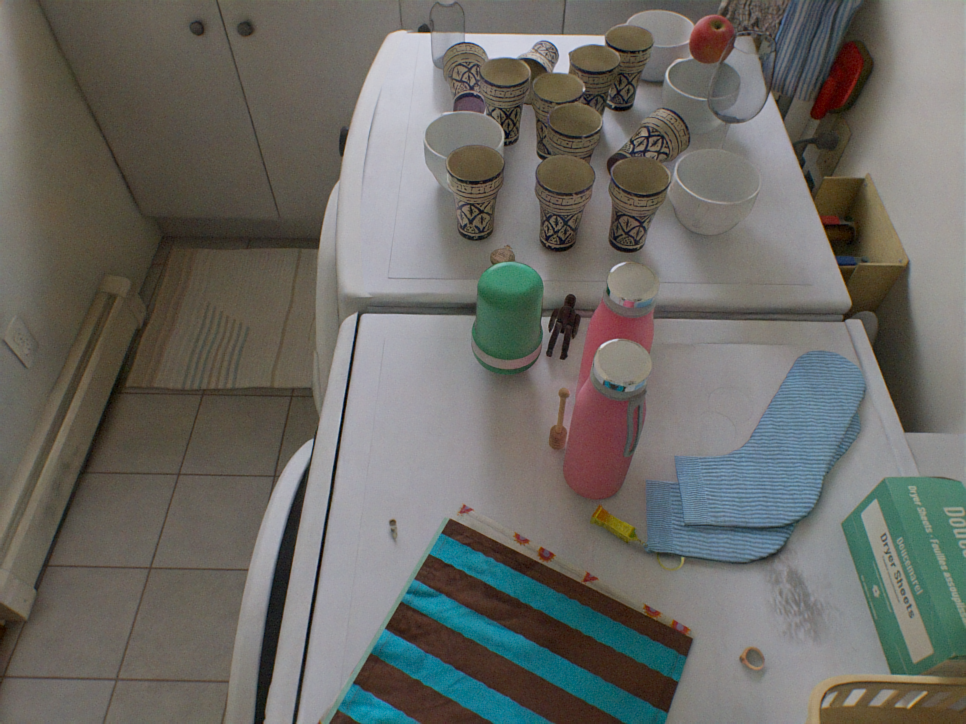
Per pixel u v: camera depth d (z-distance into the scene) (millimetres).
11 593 1593
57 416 1812
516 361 867
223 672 1615
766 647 722
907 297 1095
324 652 719
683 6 1733
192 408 2033
